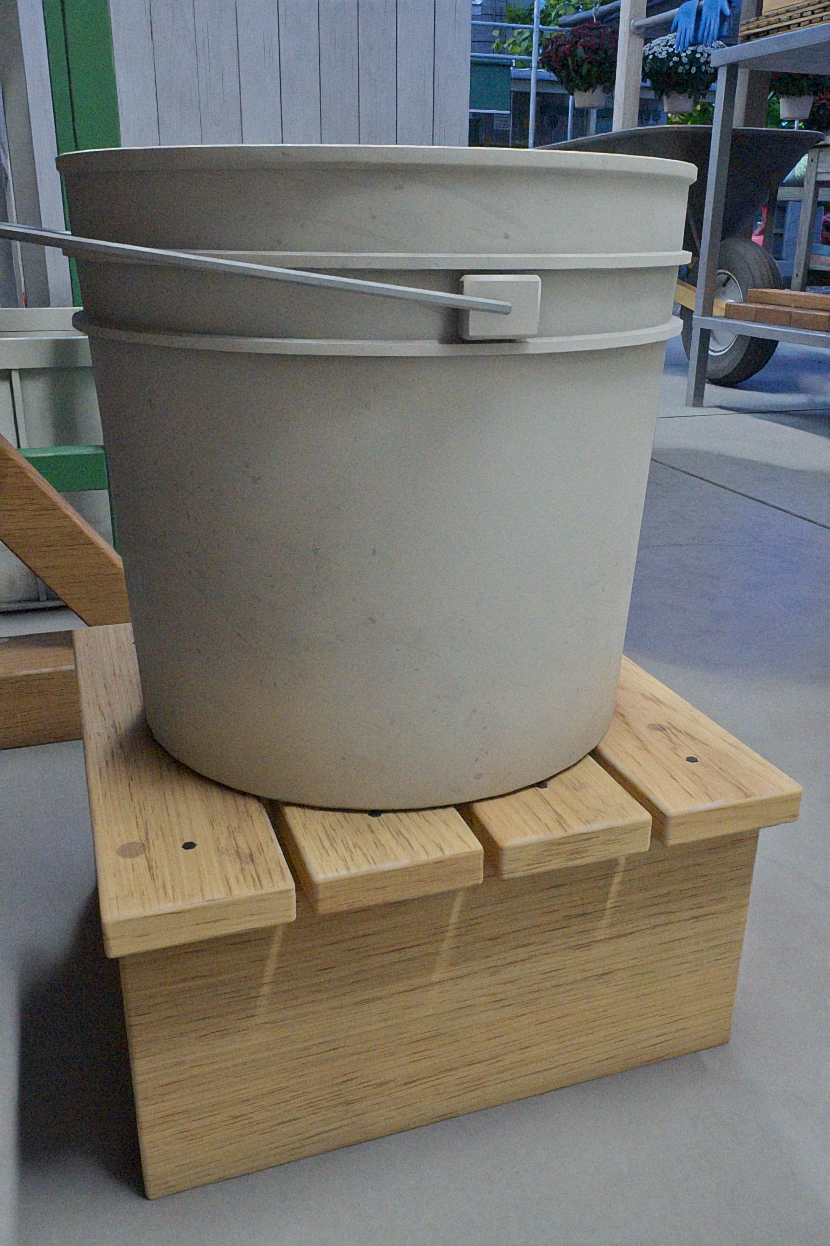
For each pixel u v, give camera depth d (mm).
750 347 2767
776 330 2244
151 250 347
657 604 1232
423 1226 465
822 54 2153
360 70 4868
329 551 418
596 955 515
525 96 16735
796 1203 478
